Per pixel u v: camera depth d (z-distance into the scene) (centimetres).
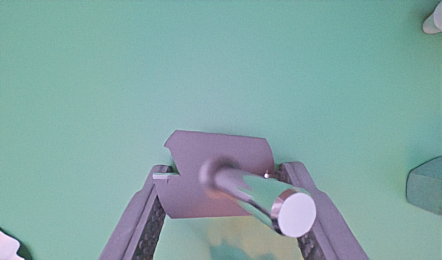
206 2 9.6
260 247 11.3
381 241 10.2
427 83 8.8
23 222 13.8
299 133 10.0
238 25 9.6
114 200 12.3
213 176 7.9
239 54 9.8
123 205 12.3
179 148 8.0
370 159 9.7
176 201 8.2
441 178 8.0
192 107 10.6
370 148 9.6
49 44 11.3
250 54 9.7
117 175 12.0
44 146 12.5
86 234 13.1
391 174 9.6
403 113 9.1
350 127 9.6
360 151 9.7
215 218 11.5
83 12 10.7
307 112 9.8
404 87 8.9
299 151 10.1
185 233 11.9
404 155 9.4
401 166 9.5
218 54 9.9
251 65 9.8
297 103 9.8
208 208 8.6
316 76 9.4
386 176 9.7
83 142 12.0
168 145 7.9
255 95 10.0
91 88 11.3
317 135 9.9
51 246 13.8
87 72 11.2
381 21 8.7
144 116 11.1
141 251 6.4
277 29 9.3
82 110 11.6
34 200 13.3
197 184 8.4
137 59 10.6
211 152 8.4
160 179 7.8
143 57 10.6
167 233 12.1
